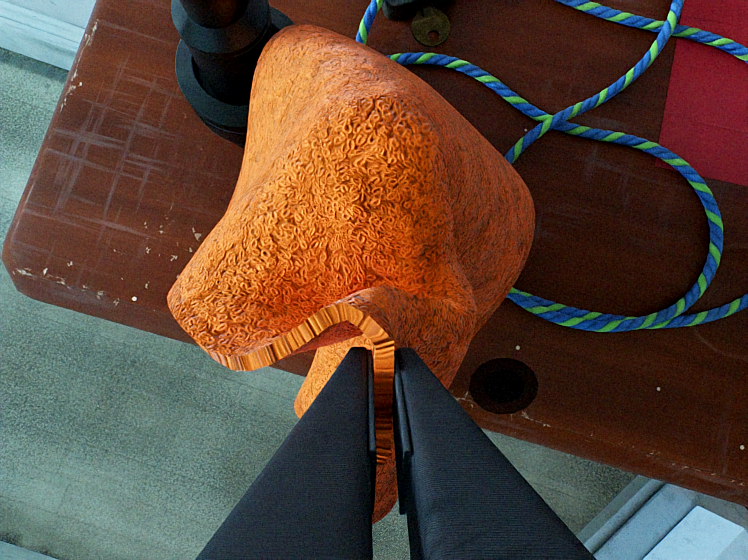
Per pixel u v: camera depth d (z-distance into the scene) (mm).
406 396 97
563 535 68
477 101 297
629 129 298
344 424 88
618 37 304
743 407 280
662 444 277
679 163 289
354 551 65
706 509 818
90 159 286
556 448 289
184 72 239
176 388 982
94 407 973
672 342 283
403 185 134
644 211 292
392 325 112
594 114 298
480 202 201
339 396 95
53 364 981
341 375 102
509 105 297
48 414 969
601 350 282
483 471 78
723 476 278
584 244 289
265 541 65
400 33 300
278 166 143
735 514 840
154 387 981
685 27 299
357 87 148
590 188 293
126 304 280
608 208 292
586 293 285
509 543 66
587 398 278
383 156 133
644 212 292
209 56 204
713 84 302
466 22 302
